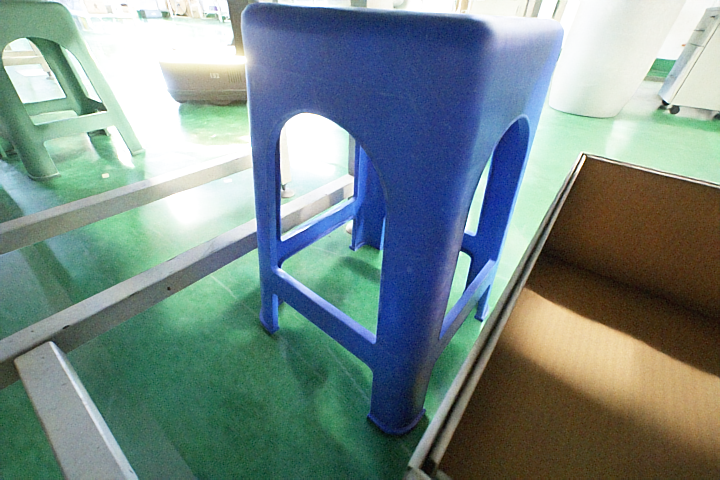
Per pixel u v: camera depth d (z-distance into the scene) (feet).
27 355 1.116
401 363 1.210
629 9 5.301
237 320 1.943
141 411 1.493
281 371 1.688
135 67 8.432
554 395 0.881
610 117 6.511
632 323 1.104
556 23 1.054
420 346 1.163
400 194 0.876
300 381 1.649
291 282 1.506
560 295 1.201
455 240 0.968
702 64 6.346
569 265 1.348
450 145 0.766
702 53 6.272
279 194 1.569
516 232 2.882
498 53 0.700
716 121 6.671
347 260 2.451
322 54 0.850
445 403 0.387
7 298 1.995
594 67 5.909
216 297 2.084
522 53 0.823
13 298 1.997
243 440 1.415
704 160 4.681
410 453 1.405
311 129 4.968
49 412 0.970
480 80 0.703
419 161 0.800
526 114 1.095
